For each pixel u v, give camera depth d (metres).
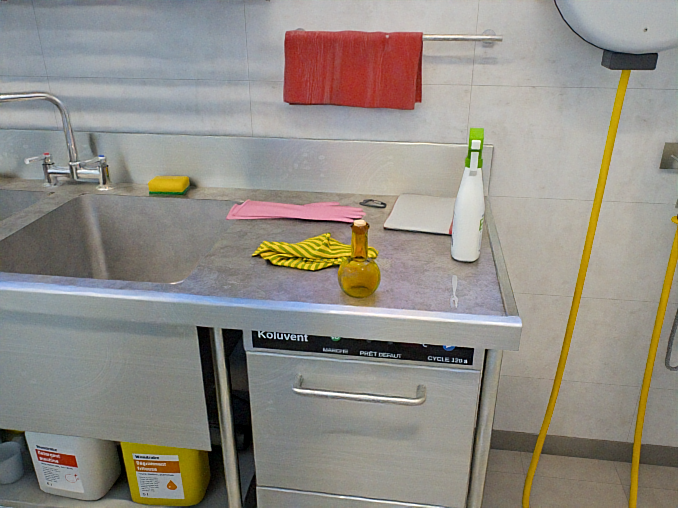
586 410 1.885
